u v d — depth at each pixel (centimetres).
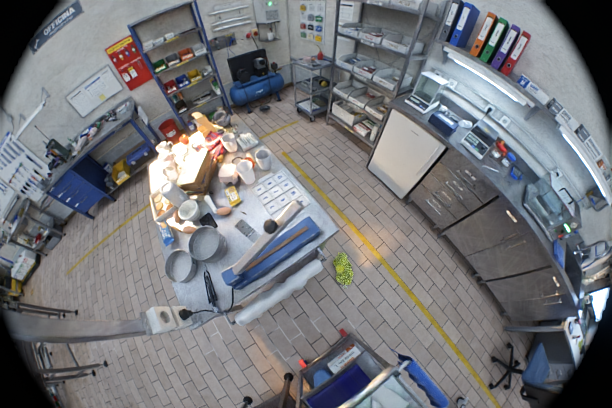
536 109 55.0
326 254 154.7
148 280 140.7
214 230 71.4
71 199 133.3
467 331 110.3
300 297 137.6
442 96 120.0
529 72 49.5
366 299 134.7
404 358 63.3
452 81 102.4
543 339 70.7
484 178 87.0
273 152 215.8
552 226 57.3
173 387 94.2
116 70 120.9
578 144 29.7
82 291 125.3
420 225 164.8
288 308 133.4
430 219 167.6
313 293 139.0
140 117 160.8
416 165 136.1
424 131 112.3
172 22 123.7
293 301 136.1
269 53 233.2
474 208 104.6
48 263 134.9
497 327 105.2
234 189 84.7
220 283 65.9
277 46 229.8
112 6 65.0
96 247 154.8
